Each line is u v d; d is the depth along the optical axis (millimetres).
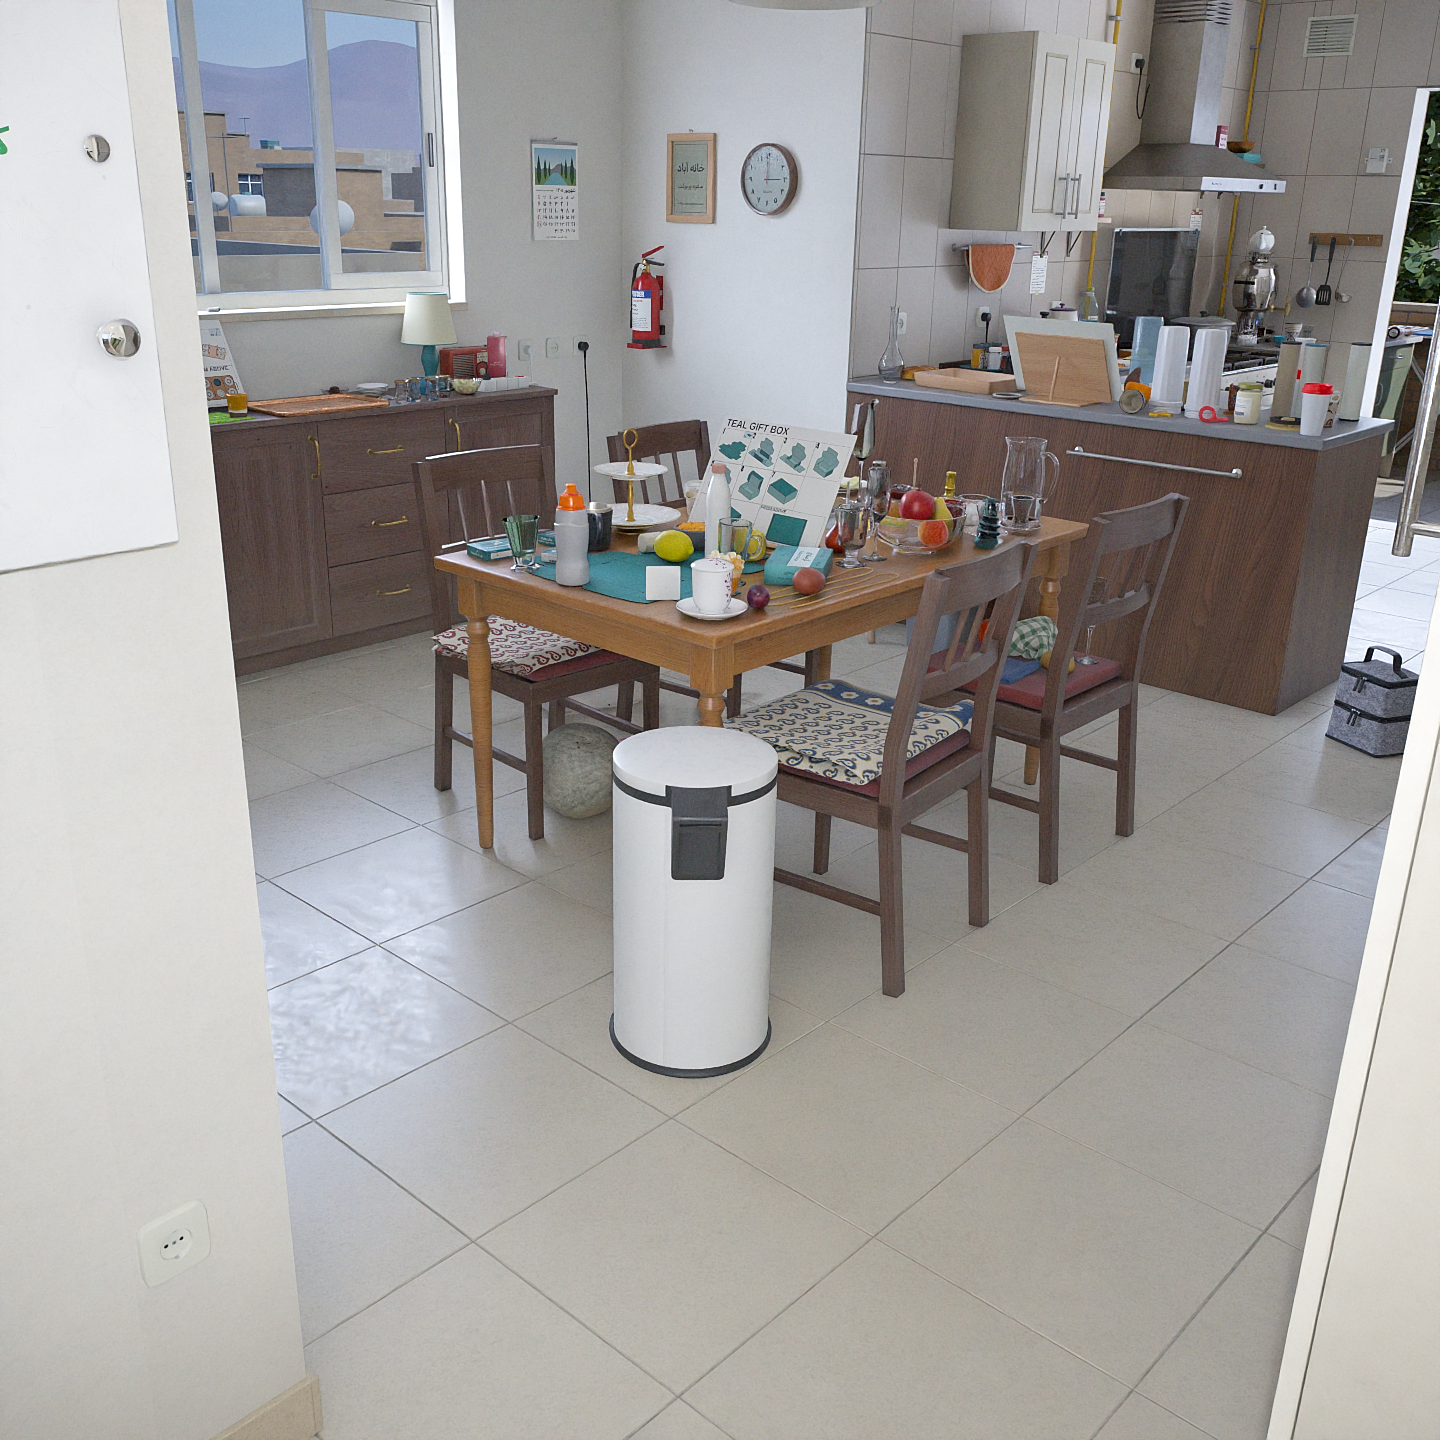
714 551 3046
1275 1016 2932
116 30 1148
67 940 1477
